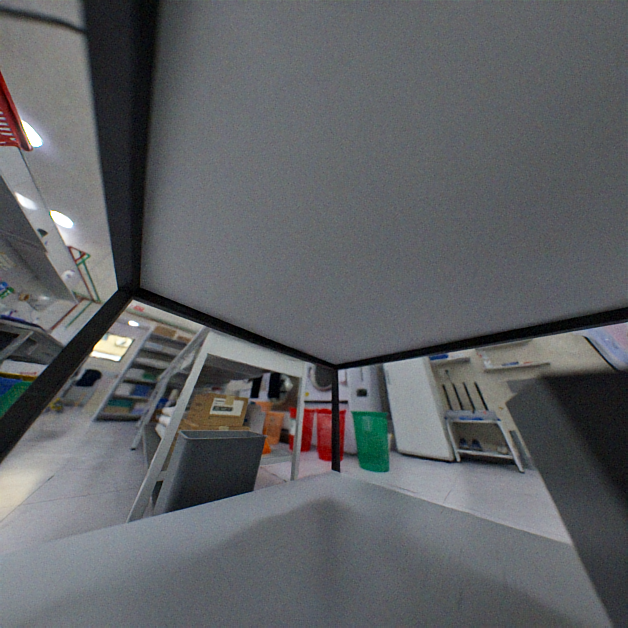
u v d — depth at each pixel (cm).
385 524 35.1
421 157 17.5
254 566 23.6
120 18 10.1
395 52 12.2
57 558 21.4
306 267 32.8
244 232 26.9
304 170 19.3
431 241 26.1
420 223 23.8
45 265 154.2
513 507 85.9
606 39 10.7
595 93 12.8
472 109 14.3
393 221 23.9
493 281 32.5
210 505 37.8
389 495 48.7
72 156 239.2
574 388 9.1
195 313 49.2
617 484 7.2
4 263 135.1
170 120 16.1
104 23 10.2
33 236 113.8
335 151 17.7
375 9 10.8
